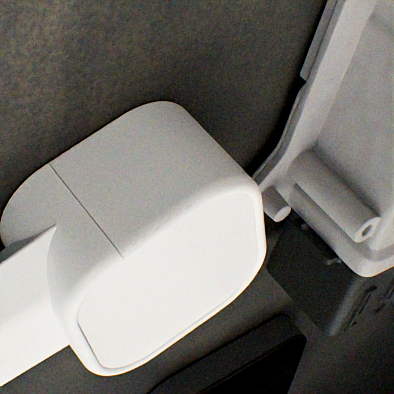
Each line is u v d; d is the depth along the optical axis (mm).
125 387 323
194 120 223
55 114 203
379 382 534
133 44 202
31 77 190
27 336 209
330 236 267
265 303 346
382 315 446
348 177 258
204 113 237
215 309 243
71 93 201
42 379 283
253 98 245
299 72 250
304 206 273
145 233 198
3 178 207
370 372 506
